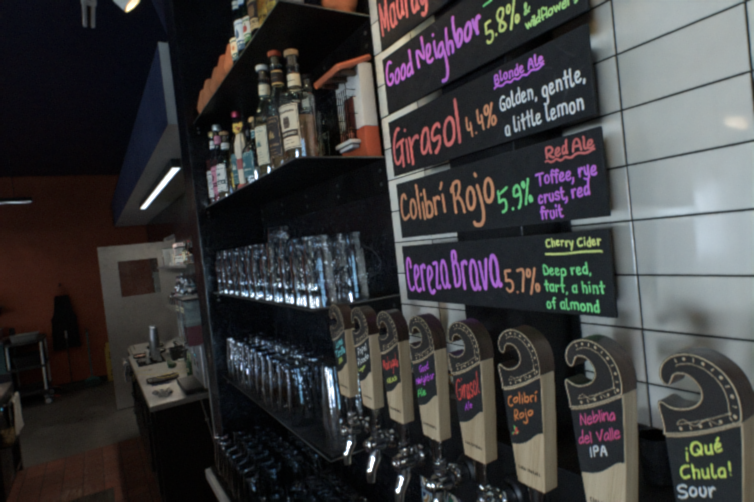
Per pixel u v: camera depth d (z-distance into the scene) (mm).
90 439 5030
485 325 815
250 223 2080
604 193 587
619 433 490
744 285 564
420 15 851
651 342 666
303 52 1357
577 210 622
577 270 631
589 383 514
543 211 668
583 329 758
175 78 2045
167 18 2056
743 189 555
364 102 1179
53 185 7317
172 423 2956
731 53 551
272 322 2116
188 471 2994
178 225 5211
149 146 3004
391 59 940
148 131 2969
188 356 3485
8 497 3686
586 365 761
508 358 777
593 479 524
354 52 1269
